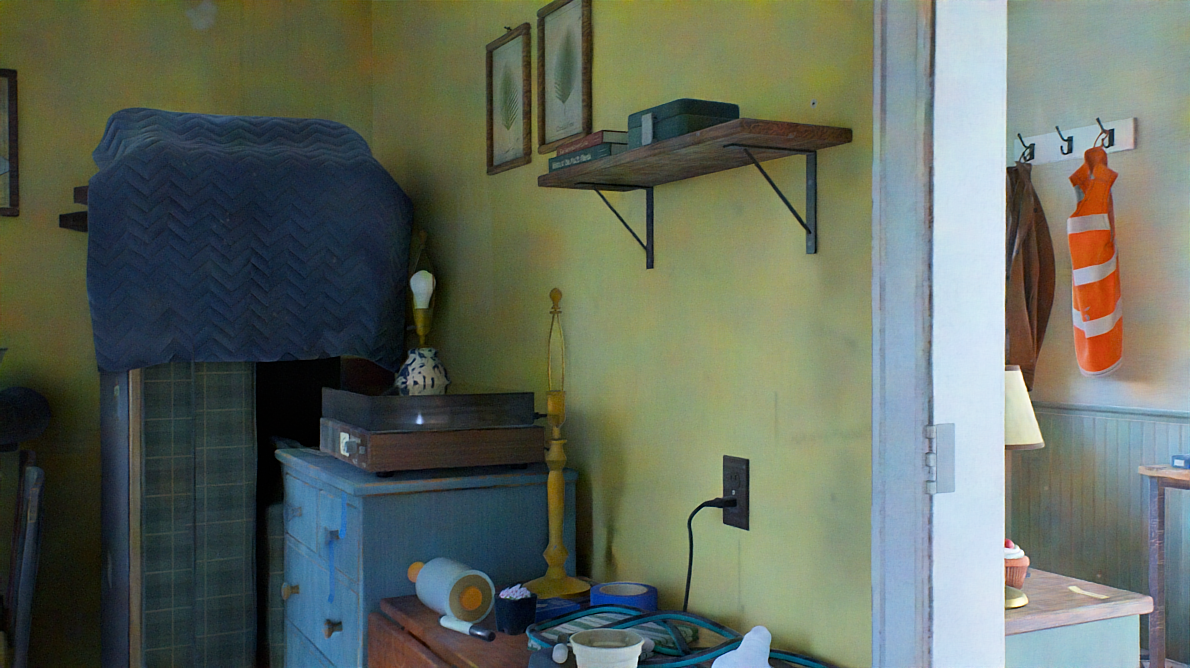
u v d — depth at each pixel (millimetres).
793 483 1740
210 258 2580
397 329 2787
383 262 2733
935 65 1473
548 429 2521
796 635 1737
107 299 2479
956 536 1499
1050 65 3983
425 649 1773
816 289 1688
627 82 2192
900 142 1503
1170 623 3592
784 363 1758
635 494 2175
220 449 2613
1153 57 3633
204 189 2574
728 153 1710
